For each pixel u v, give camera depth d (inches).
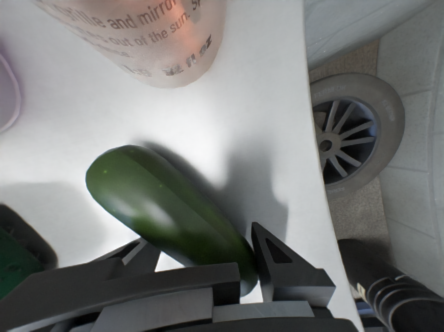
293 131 4.68
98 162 3.31
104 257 3.38
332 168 37.30
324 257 5.85
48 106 4.39
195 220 3.43
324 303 3.53
